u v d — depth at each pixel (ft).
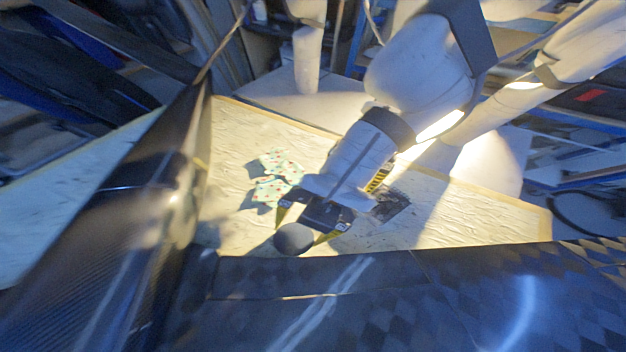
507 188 1.484
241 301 0.664
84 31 1.207
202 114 1.369
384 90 0.471
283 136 1.648
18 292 0.521
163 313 0.626
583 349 0.555
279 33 3.348
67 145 3.181
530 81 2.403
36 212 1.206
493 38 2.978
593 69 0.897
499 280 0.699
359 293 0.677
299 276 0.734
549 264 0.743
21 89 2.112
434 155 1.658
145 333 0.553
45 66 1.984
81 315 0.489
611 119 2.507
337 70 3.798
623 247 0.795
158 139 1.007
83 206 0.723
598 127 2.554
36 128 3.412
